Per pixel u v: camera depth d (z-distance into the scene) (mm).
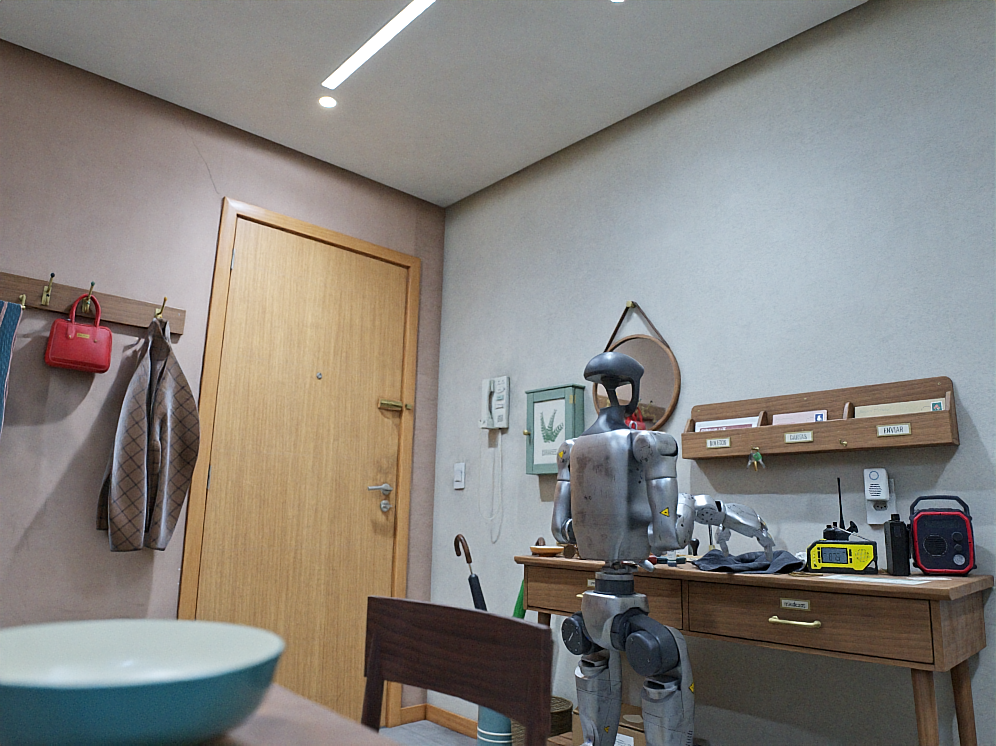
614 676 1554
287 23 2155
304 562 2738
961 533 1543
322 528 2815
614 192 2682
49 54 2294
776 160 2175
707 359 2253
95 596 2208
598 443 1523
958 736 1556
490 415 2960
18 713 383
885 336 1842
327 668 2735
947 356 1718
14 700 383
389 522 3041
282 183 2916
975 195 1722
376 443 3056
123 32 2190
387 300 3211
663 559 1929
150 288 2479
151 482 2279
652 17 2098
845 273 1952
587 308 2692
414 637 1016
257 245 2798
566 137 2808
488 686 900
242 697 463
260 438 2690
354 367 3035
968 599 1467
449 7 2078
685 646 1380
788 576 1557
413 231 3376
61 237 2294
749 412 2098
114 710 397
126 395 2225
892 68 1933
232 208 2727
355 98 2563
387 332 3185
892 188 1886
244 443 2642
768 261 2143
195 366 2553
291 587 2685
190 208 2623
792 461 1983
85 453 2254
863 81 1994
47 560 2130
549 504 2674
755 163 2231
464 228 3394
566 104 2576
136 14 2106
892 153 1900
